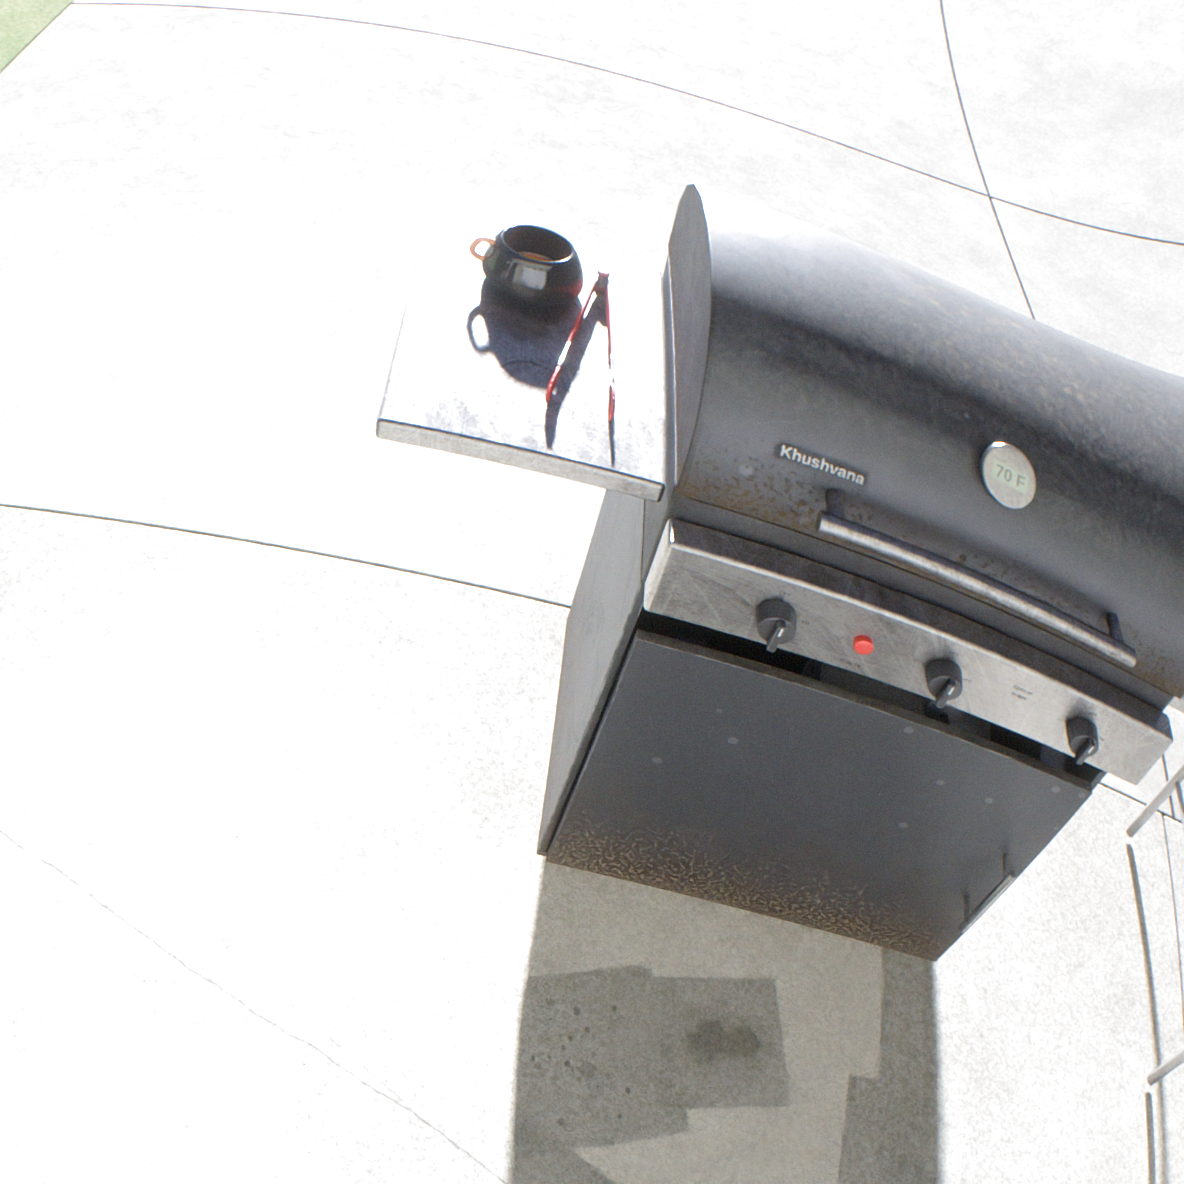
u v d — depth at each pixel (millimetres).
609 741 1542
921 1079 1819
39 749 2046
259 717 2058
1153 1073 1766
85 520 2217
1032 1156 1765
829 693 1332
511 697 2065
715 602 1206
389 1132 1815
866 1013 1859
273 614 2131
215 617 2131
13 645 2121
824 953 1896
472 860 1961
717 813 1613
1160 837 1972
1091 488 966
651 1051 1847
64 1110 1837
